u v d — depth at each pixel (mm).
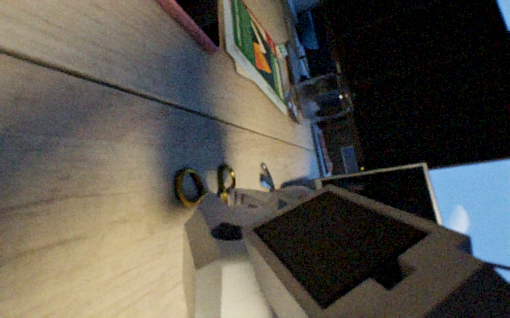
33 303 77
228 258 65
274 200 121
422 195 468
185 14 182
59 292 84
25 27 92
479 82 475
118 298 102
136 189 122
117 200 111
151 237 124
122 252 108
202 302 67
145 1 159
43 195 86
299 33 958
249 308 67
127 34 138
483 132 465
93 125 108
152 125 141
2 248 74
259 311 68
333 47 597
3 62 83
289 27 911
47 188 87
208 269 65
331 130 1023
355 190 501
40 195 85
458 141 479
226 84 247
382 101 541
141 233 119
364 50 567
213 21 224
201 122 189
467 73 484
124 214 113
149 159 134
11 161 80
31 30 93
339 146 1015
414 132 511
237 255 66
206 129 194
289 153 428
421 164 476
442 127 492
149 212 126
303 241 52
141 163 128
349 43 582
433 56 511
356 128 558
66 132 97
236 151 235
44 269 82
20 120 84
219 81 234
